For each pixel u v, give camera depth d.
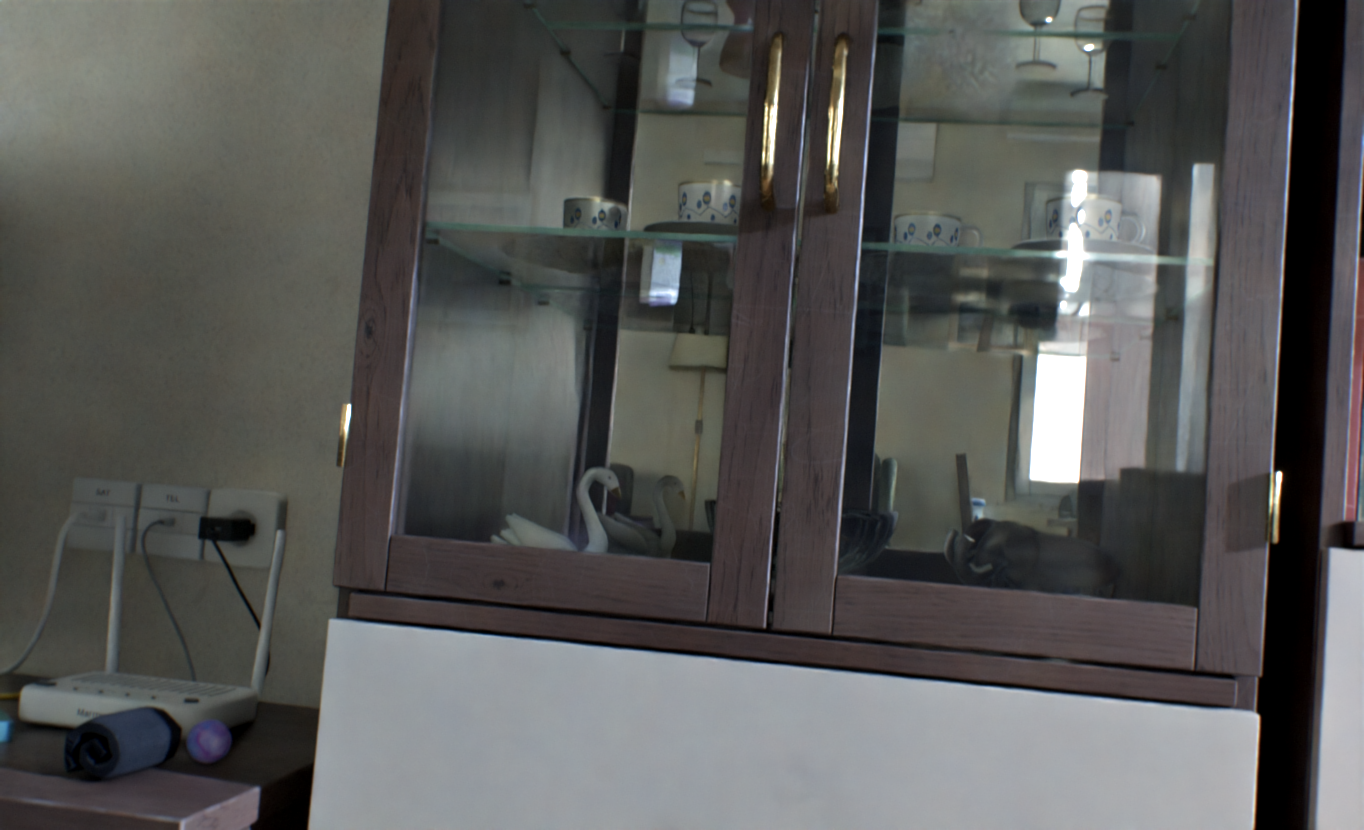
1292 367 1.099
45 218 1.564
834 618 0.983
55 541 1.531
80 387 1.540
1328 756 0.966
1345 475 0.996
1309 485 1.028
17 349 1.557
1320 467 1.004
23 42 1.586
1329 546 0.994
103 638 1.512
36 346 1.553
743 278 1.014
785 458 0.998
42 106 1.575
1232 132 0.961
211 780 1.063
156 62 1.554
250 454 1.498
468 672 1.027
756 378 1.006
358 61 1.512
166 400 1.520
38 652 1.524
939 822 0.960
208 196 1.531
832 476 0.991
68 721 1.191
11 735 1.137
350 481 1.055
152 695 1.211
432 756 1.027
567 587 1.019
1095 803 0.943
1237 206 0.957
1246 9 0.966
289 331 1.501
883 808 0.967
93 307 1.545
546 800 1.009
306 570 1.477
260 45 1.534
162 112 1.548
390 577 1.043
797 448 0.997
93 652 1.512
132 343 1.533
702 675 0.996
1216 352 0.952
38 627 1.402
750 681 0.990
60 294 1.553
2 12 1.594
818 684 0.982
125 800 0.983
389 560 1.045
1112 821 0.940
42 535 1.534
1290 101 0.956
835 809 0.973
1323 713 0.968
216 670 1.486
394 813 1.028
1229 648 0.936
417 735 1.030
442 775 1.024
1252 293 0.951
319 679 1.465
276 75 1.527
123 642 1.507
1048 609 0.958
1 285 1.567
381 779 1.032
